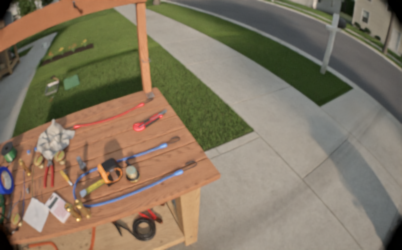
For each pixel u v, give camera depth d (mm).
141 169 711
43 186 584
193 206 880
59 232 475
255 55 3781
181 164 738
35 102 2479
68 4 578
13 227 417
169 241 1078
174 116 940
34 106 2438
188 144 822
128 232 1096
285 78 3164
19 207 493
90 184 640
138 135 840
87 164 706
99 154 749
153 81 2896
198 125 2201
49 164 671
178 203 864
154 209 1241
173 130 871
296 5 16410
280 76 3202
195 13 6948
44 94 2670
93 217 546
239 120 2293
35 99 2596
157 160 746
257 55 3848
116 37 4730
